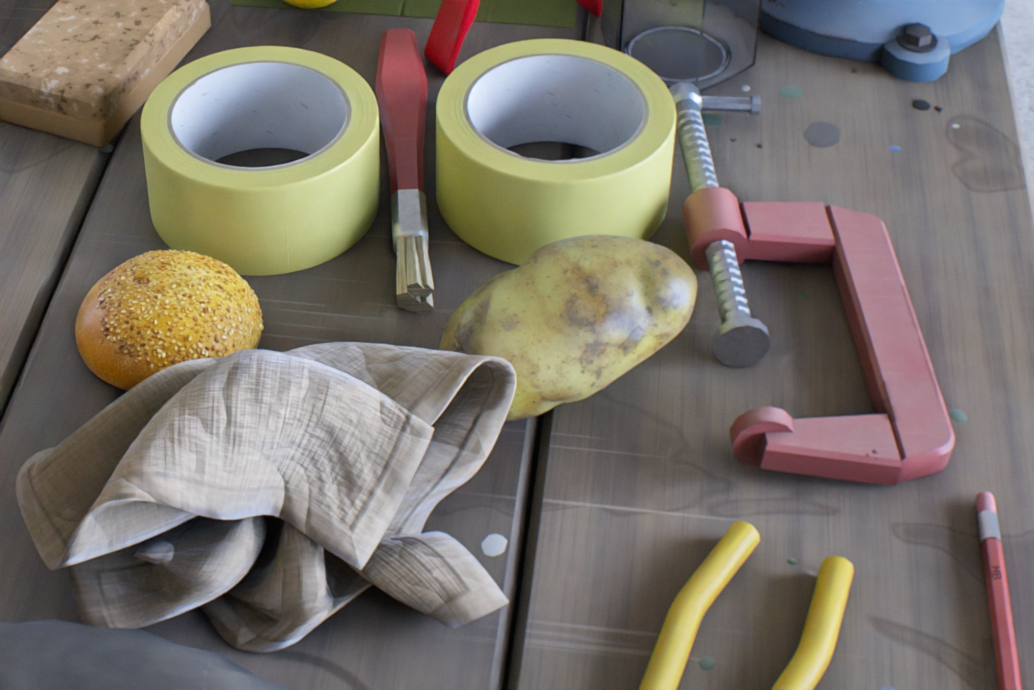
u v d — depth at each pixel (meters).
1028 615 0.643
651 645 0.651
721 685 0.634
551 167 0.788
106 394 0.771
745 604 0.661
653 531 0.692
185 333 0.752
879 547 0.675
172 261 0.778
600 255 0.728
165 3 0.943
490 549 0.692
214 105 0.869
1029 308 0.766
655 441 0.727
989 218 0.813
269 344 0.787
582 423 0.738
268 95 0.873
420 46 0.948
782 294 0.786
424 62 0.937
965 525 0.679
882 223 0.796
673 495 0.705
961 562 0.666
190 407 0.650
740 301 0.759
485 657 0.654
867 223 0.795
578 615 0.664
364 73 0.933
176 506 0.629
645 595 0.668
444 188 0.830
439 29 0.922
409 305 0.793
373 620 0.671
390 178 0.852
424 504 0.685
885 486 0.698
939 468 0.697
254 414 0.650
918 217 0.817
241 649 0.663
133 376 0.754
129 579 0.679
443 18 0.919
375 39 0.956
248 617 0.672
